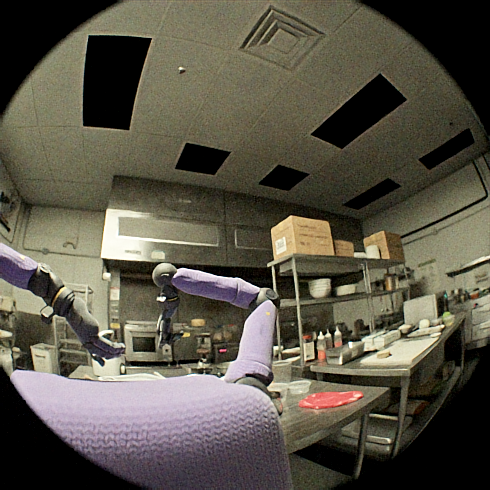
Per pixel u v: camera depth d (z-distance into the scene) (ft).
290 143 8.814
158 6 3.136
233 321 14.280
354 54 4.613
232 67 5.405
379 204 14.270
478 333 6.000
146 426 0.581
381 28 3.435
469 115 5.326
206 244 10.622
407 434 2.712
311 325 16.328
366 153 9.223
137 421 0.581
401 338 5.230
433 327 4.759
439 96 5.135
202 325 11.199
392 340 5.162
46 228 10.771
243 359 1.638
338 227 15.027
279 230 6.452
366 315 15.531
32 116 5.085
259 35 4.360
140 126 7.230
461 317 4.656
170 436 0.592
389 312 13.751
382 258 7.889
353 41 4.169
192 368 4.612
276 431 0.818
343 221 15.515
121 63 4.581
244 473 0.605
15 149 6.127
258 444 0.724
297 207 13.858
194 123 7.501
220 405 0.794
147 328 9.702
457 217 9.675
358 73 5.280
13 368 4.632
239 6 3.456
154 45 4.293
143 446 0.513
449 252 10.136
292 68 5.452
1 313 6.142
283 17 3.730
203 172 10.378
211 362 11.082
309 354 5.215
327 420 2.019
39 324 9.004
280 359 5.566
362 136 8.171
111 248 8.729
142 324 9.984
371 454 2.574
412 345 3.877
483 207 7.853
